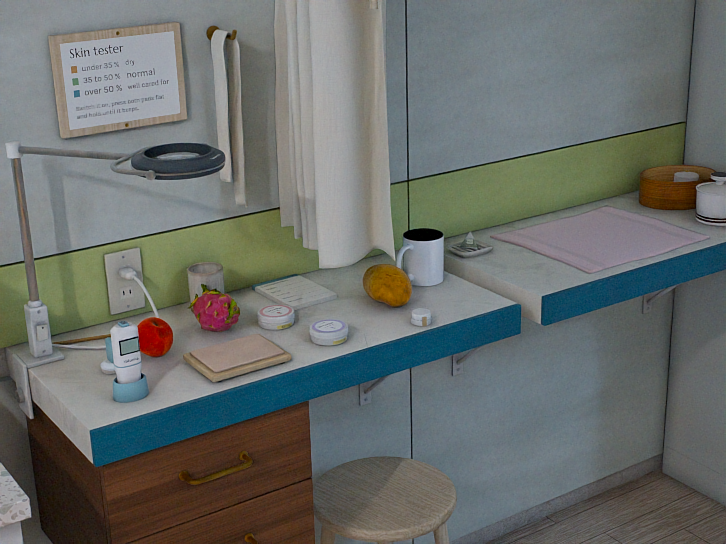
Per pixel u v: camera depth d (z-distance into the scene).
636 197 2.864
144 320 2.022
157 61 2.087
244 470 1.975
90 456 1.809
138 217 2.166
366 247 2.175
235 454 1.955
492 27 2.512
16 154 1.908
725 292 2.958
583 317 2.931
